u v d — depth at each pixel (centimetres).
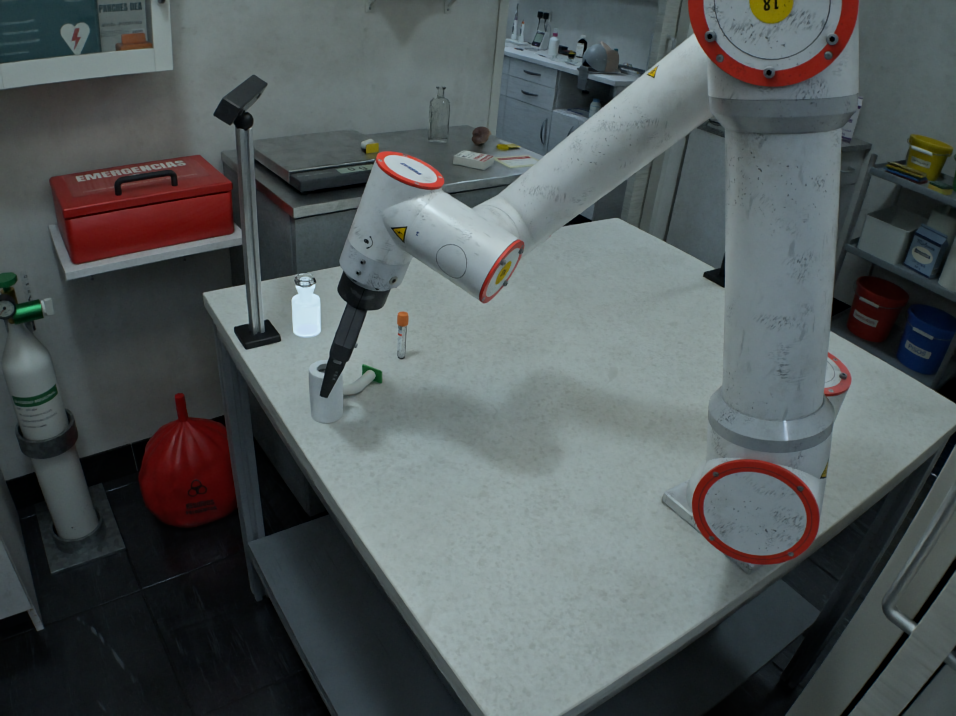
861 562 128.0
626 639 66.5
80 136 146.1
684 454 92.9
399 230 73.6
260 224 155.5
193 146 163.5
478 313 122.6
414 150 178.1
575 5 407.2
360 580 143.0
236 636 153.1
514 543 76.8
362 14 172.7
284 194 142.3
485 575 72.5
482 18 194.4
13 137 137.1
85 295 164.1
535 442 92.7
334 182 144.5
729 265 54.9
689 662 130.5
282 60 166.4
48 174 145.6
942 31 244.8
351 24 172.4
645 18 368.6
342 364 82.4
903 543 61.2
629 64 377.7
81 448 182.2
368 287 79.7
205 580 165.9
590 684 61.8
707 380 109.7
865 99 282.3
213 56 155.8
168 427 172.9
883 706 57.2
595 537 78.5
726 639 135.6
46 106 138.5
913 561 56.1
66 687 135.0
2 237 145.3
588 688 61.4
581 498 84.0
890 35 263.9
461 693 61.9
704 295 137.5
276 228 147.5
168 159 157.1
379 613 136.2
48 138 142.0
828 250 50.5
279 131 175.2
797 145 46.6
